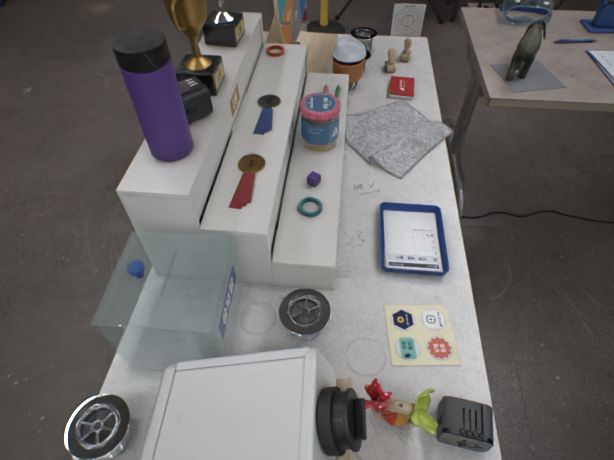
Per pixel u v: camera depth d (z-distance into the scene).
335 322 0.729
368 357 0.687
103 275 1.666
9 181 2.025
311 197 0.810
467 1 3.326
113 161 2.113
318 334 0.705
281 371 0.503
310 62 1.272
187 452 0.480
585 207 1.877
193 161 0.665
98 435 0.564
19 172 2.066
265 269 0.741
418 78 1.241
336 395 0.479
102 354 1.452
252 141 0.817
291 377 0.493
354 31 1.321
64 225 1.839
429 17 3.146
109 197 1.948
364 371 0.672
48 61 2.773
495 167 2.056
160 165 0.660
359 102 1.163
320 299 0.695
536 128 2.254
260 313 0.742
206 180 0.707
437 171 0.977
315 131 0.869
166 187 0.628
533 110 2.361
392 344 0.700
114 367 0.681
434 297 0.759
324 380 0.512
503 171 2.036
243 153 0.793
